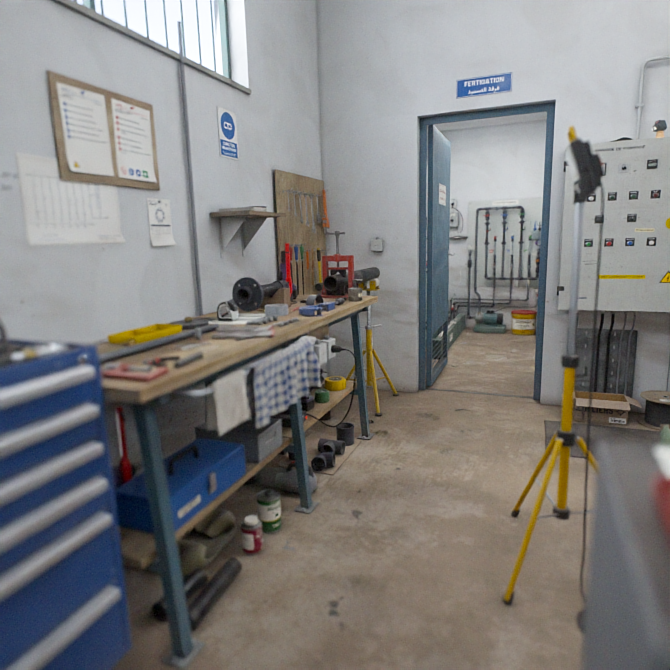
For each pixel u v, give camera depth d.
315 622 1.610
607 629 0.639
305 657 1.476
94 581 1.241
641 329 3.288
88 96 1.863
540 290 3.550
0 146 1.582
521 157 6.015
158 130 2.229
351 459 2.788
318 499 2.370
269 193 3.171
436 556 1.923
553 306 3.462
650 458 0.728
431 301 3.936
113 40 1.977
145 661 1.479
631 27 3.022
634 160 2.918
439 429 3.184
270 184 3.178
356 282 2.971
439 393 3.912
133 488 1.586
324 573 1.844
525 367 4.598
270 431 2.070
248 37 2.871
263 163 3.086
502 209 6.122
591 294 3.127
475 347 5.475
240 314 2.429
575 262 1.654
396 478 2.554
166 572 1.442
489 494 2.370
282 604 1.694
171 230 2.335
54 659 1.144
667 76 3.000
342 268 2.982
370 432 3.167
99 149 1.920
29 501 1.069
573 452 2.788
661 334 3.251
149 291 2.220
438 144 3.915
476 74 3.382
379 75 3.620
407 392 3.960
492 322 6.274
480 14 3.310
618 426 3.149
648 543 0.531
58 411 1.125
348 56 3.678
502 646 1.495
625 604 0.537
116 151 1.997
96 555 1.244
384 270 3.867
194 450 1.788
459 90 3.436
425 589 1.745
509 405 3.592
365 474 2.607
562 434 1.752
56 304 1.791
